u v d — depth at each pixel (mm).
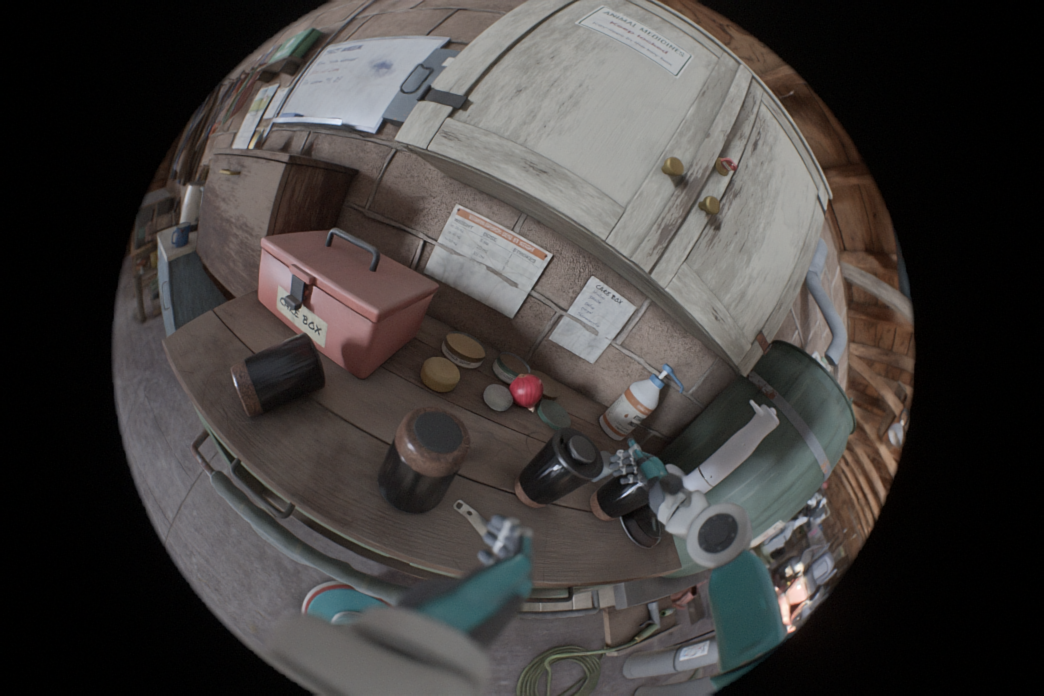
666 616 396
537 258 562
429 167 462
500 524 119
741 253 281
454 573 200
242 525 326
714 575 79
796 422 280
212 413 129
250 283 341
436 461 179
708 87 127
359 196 487
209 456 378
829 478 2208
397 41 203
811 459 217
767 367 428
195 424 384
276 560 336
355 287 297
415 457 176
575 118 220
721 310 328
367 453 258
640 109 196
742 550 78
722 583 67
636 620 388
